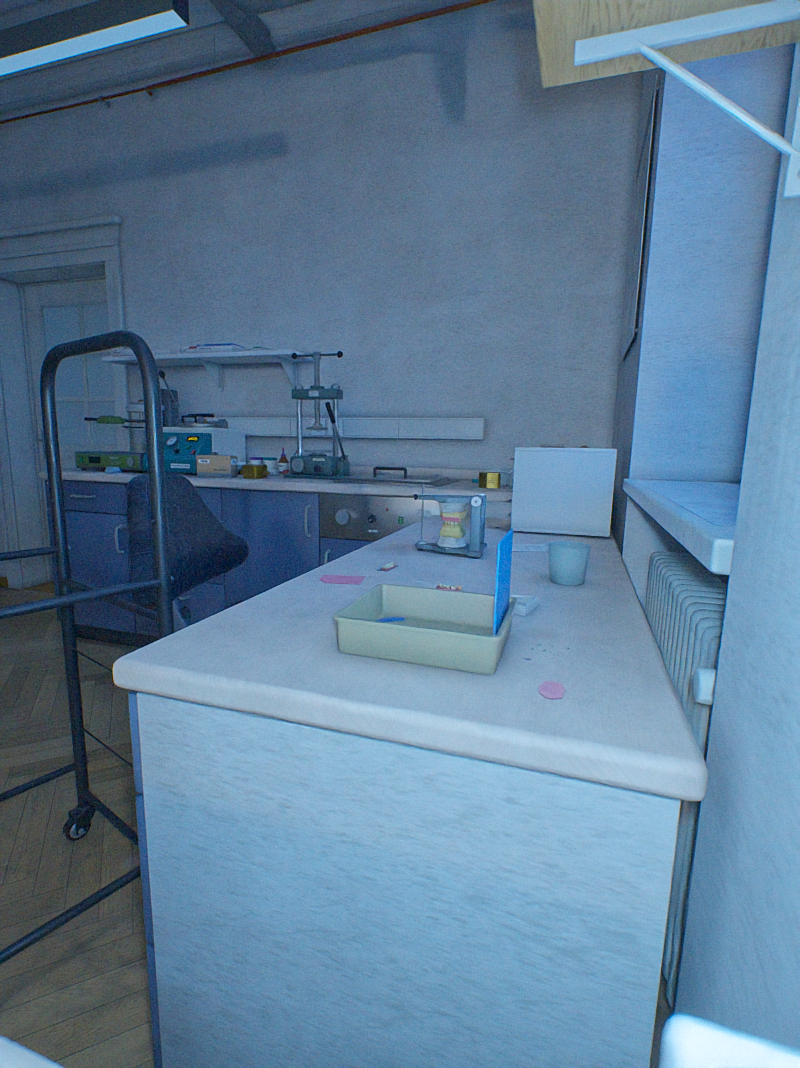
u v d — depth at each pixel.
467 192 2.482
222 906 0.651
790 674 0.356
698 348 1.431
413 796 0.544
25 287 3.650
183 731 0.628
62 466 3.794
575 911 0.507
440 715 0.527
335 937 0.604
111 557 2.650
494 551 1.358
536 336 2.484
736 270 1.378
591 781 0.488
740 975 0.406
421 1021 0.584
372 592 0.784
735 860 0.435
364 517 2.190
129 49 2.908
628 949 0.497
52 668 2.494
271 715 0.581
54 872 1.321
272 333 2.901
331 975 0.614
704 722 0.786
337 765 0.567
